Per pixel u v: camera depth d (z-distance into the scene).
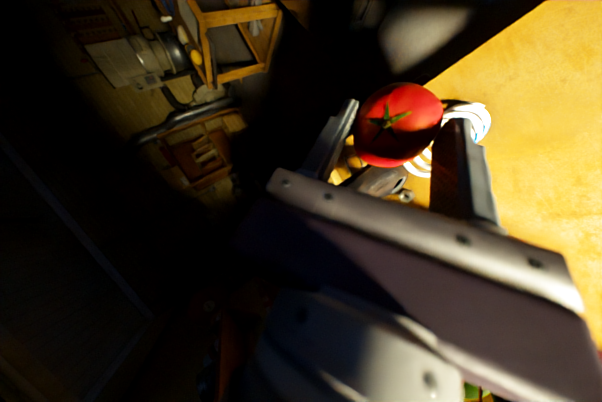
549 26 0.200
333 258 0.058
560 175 0.249
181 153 3.013
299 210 0.070
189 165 3.050
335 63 1.281
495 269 0.054
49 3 2.516
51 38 2.504
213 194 3.206
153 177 2.873
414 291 0.051
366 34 0.959
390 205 0.068
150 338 2.085
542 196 0.273
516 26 0.216
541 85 0.223
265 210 0.069
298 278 0.055
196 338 1.484
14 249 1.707
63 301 1.816
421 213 0.066
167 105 3.006
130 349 2.083
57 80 2.487
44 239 2.028
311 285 0.054
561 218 0.270
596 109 0.204
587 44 0.189
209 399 0.702
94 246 2.545
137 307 2.655
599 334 0.306
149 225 2.817
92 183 2.584
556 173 0.251
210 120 2.936
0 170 2.056
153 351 1.590
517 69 0.231
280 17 1.278
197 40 1.221
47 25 2.495
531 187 0.277
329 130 0.114
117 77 2.409
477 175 0.087
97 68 2.357
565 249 0.284
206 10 2.265
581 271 0.283
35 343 1.443
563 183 0.251
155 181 2.880
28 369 0.986
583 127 0.216
